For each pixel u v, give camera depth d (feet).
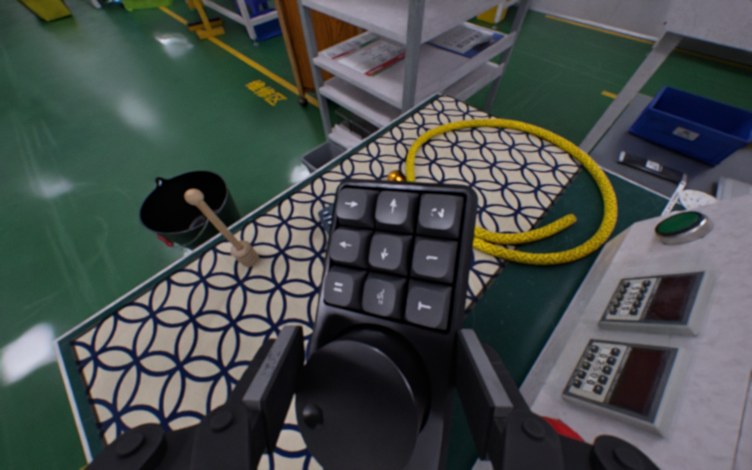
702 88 5.951
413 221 0.377
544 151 1.253
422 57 2.857
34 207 4.371
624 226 1.013
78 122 5.692
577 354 0.600
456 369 0.346
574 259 0.914
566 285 0.886
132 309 0.867
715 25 2.001
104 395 0.733
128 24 8.737
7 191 4.587
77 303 3.438
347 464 0.301
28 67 7.165
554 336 0.746
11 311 3.396
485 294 0.874
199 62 7.131
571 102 5.747
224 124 5.548
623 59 6.765
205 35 7.944
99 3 9.956
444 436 0.337
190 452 0.214
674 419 0.395
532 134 1.325
